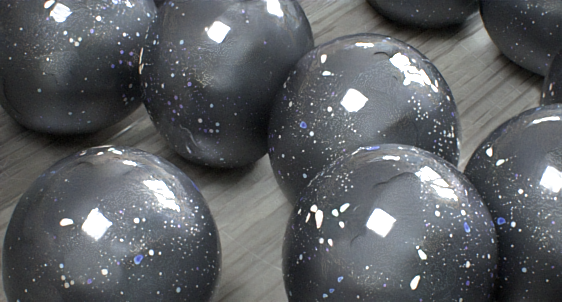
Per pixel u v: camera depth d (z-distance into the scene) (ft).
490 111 1.851
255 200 1.682
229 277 1.572
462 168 1.751
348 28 1.998
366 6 2.048
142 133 1.778
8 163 1.717
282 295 1.553
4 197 1.665
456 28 2.011
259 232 1.636
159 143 1.763
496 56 1.957
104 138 1.766
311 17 2.017
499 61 1.948
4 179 1.692
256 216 1.659
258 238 1.627
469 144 1.791
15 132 1.768
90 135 1.770
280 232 1.638
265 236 1.631
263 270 1.584
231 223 1.646
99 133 1.774
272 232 1.637
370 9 2.042
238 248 1.612
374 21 2.016
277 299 1.547
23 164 1.717
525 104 1.868
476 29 2.011
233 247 1.613
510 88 1.896
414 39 1.983
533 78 1.918
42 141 1.755
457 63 1.939
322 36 1.978
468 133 1.810
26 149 1.741
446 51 1.962
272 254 1.606
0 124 1.780
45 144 1.751
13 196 1.668
